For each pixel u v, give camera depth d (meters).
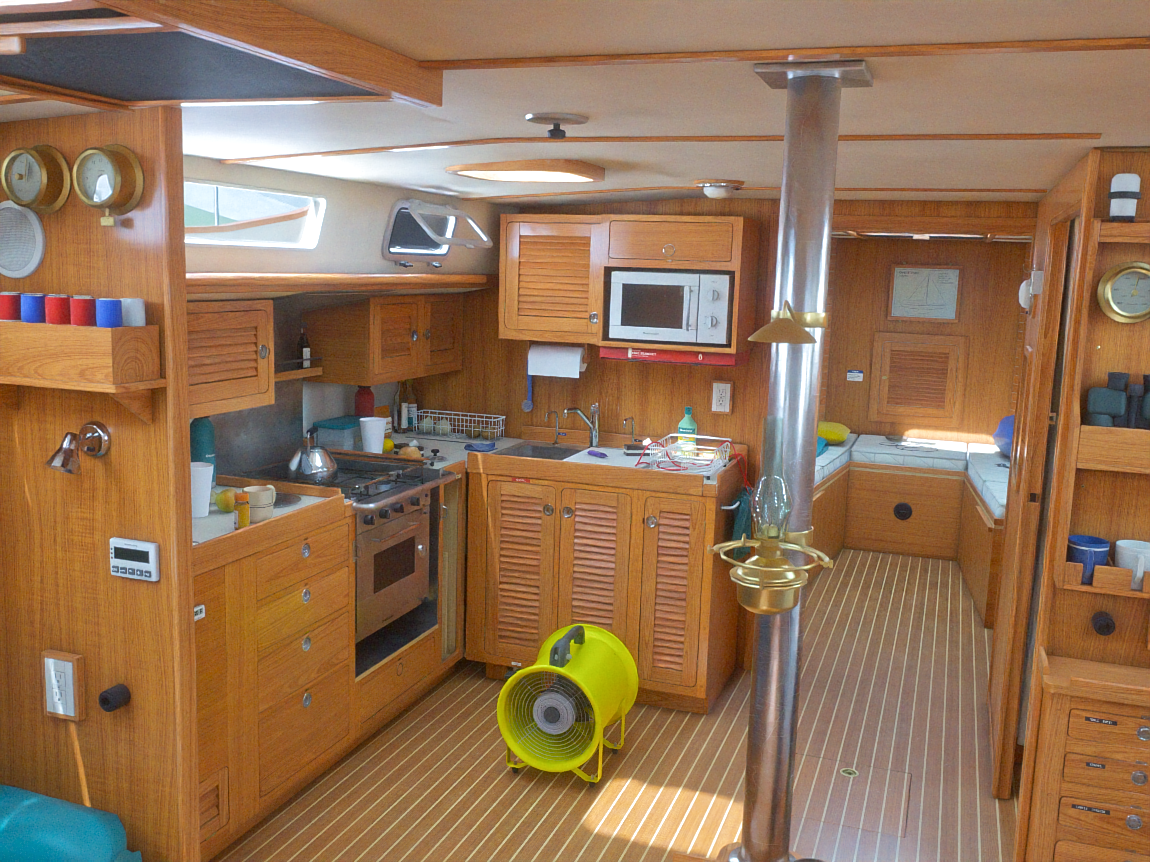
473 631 4.302
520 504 4.166
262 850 3.059
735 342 4.006
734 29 1.285
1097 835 2.314
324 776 3.506
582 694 3.574
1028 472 3.332
